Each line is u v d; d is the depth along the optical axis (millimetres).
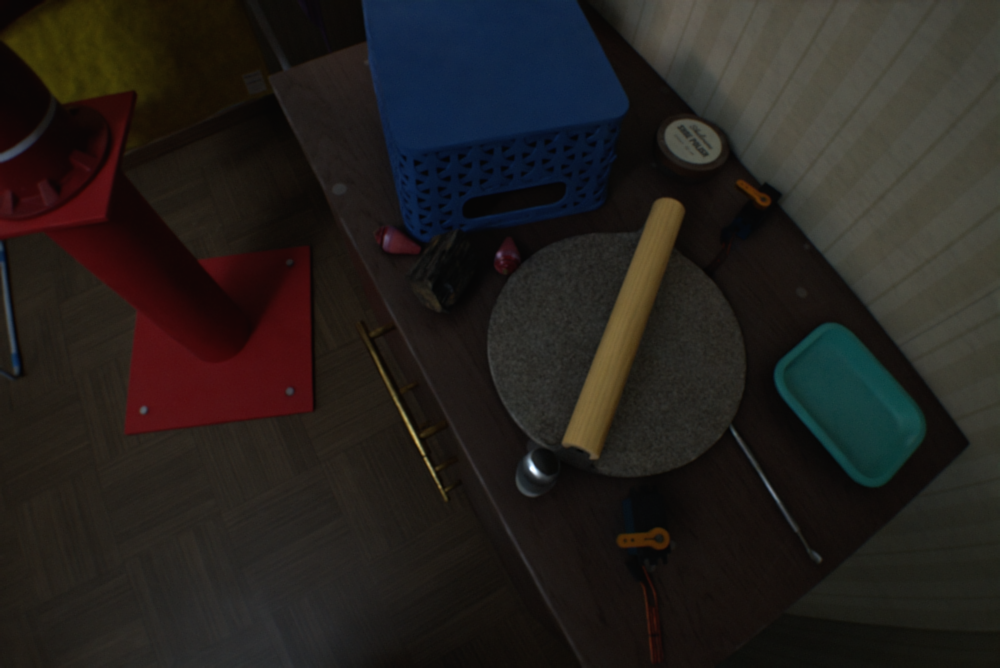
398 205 506
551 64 434
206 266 1346
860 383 452
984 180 344
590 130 421
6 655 941
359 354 1285
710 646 366
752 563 391
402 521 1136
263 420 1207
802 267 503
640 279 402
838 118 432
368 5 455
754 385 451
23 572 1025
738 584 385
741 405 443
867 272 476
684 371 440
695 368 442
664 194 529
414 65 425
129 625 1008
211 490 1136
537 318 454
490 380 440
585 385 375
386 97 409
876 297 478
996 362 391
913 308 446
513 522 396
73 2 712
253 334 1277
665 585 383
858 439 431
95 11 743
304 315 1305
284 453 1180
